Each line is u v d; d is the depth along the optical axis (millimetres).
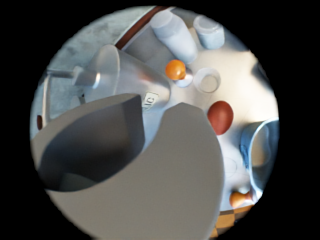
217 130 200
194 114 52
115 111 57
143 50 273
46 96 91
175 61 199
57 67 194
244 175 209
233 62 191
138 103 80
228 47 187
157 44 266
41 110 292
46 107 90
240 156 214
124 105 61
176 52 204
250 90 182
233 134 220
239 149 215
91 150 53
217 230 1037
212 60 219
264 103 167
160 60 298
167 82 279
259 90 169
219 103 191
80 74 134
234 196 197
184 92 275
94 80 159
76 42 164
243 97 195
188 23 206
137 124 87
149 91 214
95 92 173
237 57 182
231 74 201
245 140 164
